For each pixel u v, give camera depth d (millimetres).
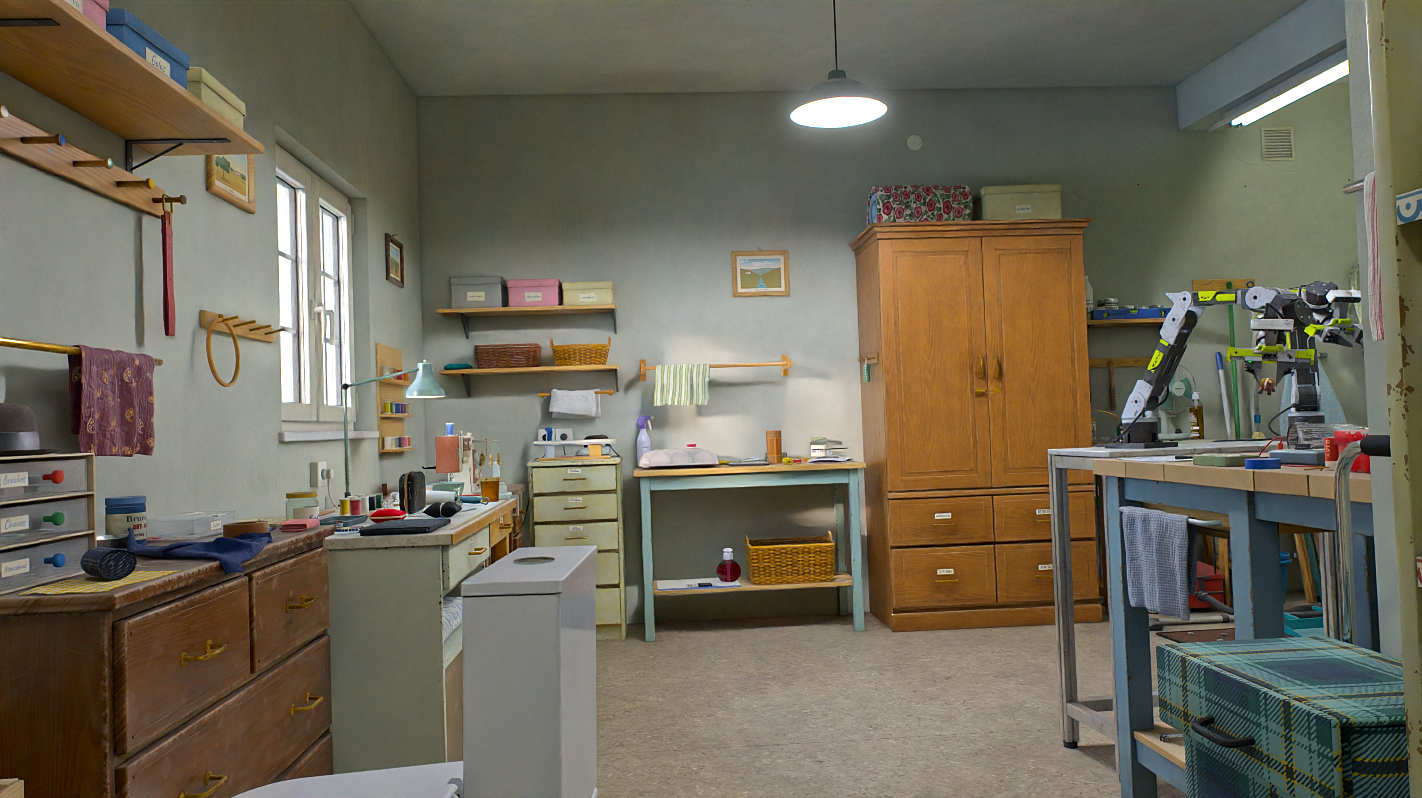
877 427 4770
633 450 5037
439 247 5008
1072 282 4683
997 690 3557
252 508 2786
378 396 4101
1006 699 3441
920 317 4633
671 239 5084
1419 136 928
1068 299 4686
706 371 4900
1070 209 5222
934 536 4599
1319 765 988
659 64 4704
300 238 3469
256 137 2906
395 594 2410
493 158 5040
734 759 2925
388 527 2433
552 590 1311
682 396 4892
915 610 4607
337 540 2396
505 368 4802
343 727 2392
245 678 1798
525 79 4841
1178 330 2681
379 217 4245
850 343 5125
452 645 2634
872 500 4930
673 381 4888
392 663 2404
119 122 2041
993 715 3263
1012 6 4179
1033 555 4626
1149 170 5256
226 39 2716
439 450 3903
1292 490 1776
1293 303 2392
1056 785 2632
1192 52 4797
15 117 1752
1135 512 2328
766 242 5114
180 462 2367
